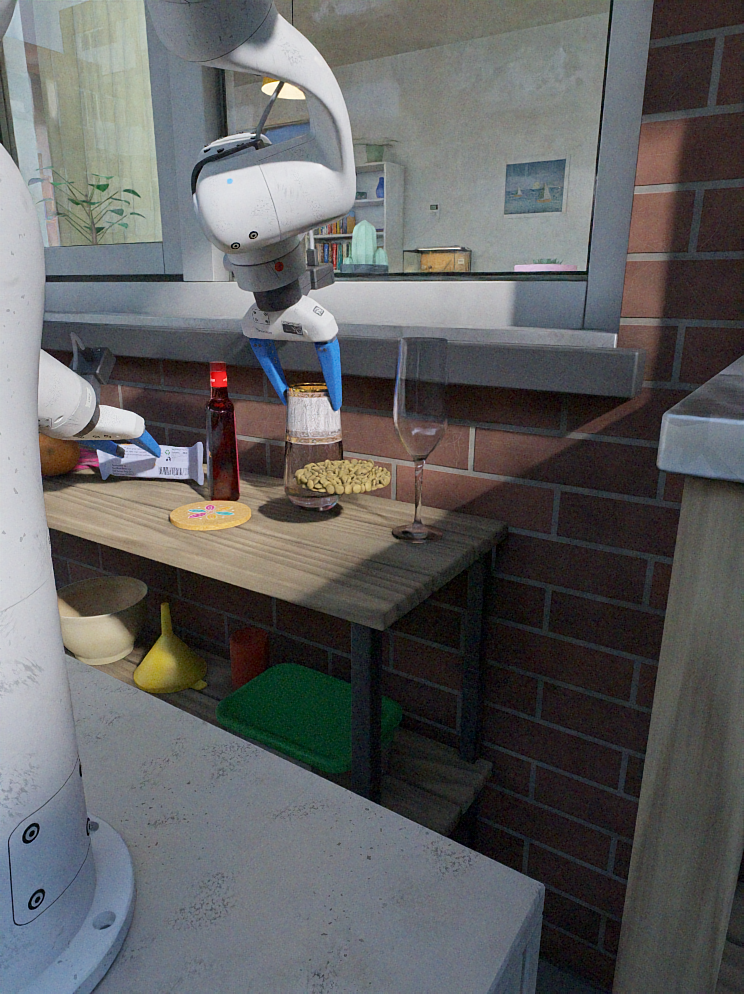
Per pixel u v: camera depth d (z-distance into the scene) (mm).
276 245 669
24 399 220
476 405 818
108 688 452
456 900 297
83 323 1133
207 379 1051
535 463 795
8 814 231
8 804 231
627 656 791
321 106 521
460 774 889
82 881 273
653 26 631
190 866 313
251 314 752
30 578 230
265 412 1003
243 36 454
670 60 630
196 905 294
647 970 342
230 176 562
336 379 778
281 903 295
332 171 574
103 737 403
